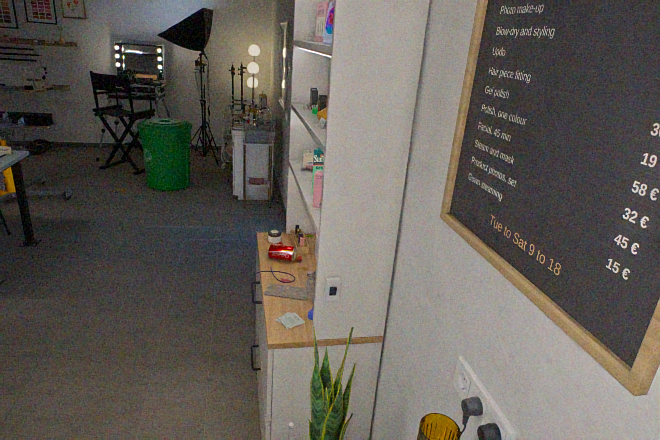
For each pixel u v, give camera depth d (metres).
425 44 1.243
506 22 0.857
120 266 3.489
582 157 0.671
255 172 4.953
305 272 1.961
